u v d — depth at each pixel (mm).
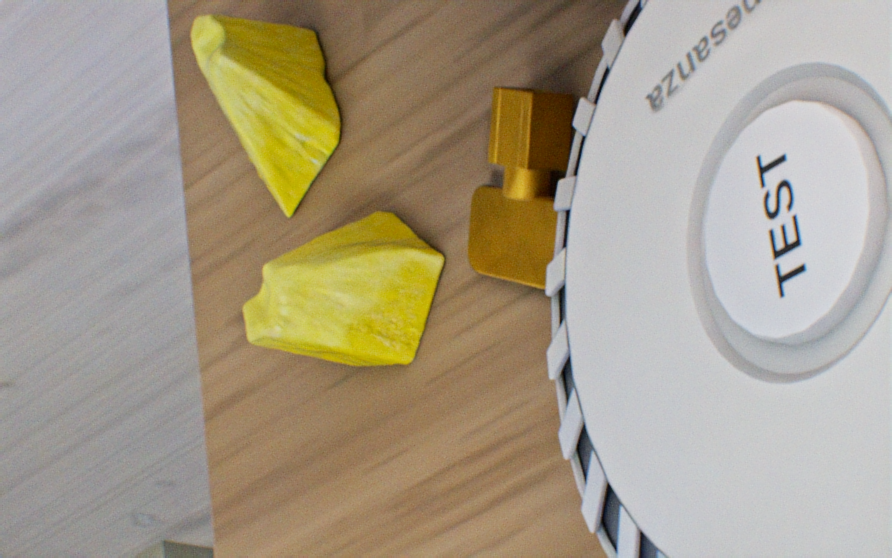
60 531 1149
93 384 1009
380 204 487
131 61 792
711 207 364
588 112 394
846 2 355
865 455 341
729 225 361
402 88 488
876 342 342
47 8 757
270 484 498
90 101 810
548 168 448
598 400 380
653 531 368
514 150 447
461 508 458
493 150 451
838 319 348
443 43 481
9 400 1010
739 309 357
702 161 370
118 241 901
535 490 445
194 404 1042
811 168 351
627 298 378
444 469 463
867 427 341
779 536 350
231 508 506
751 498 355
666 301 371
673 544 365
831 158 349
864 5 353
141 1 762
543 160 447
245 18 528
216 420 514
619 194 383
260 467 501
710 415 362
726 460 359
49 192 860
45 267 910
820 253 348
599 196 386
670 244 372
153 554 1182
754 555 353
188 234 531
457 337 466
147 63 794
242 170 521
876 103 350
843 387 345
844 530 342
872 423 341
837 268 345
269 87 494
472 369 461
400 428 473
